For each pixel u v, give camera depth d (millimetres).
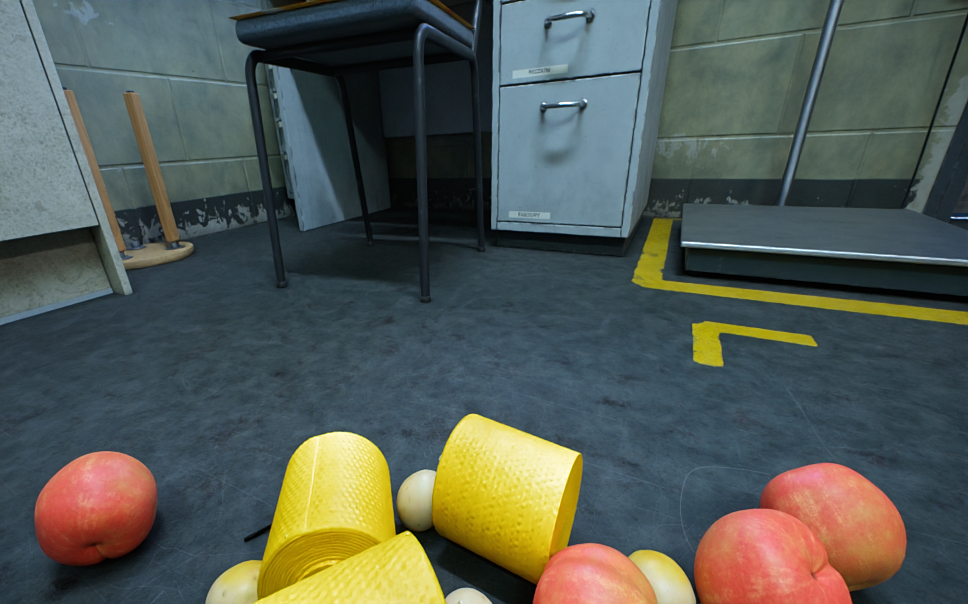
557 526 285
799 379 569
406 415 534
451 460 318
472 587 326
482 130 1821
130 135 1435
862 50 1233
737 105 1416
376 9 730
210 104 1657
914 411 497
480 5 1017
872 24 1206
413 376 622
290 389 604
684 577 278
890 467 419
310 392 594
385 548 216
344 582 196
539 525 279
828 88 1295
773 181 1439
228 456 477
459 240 1443
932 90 1194
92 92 1327
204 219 1708
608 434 483
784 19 1290
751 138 1428
